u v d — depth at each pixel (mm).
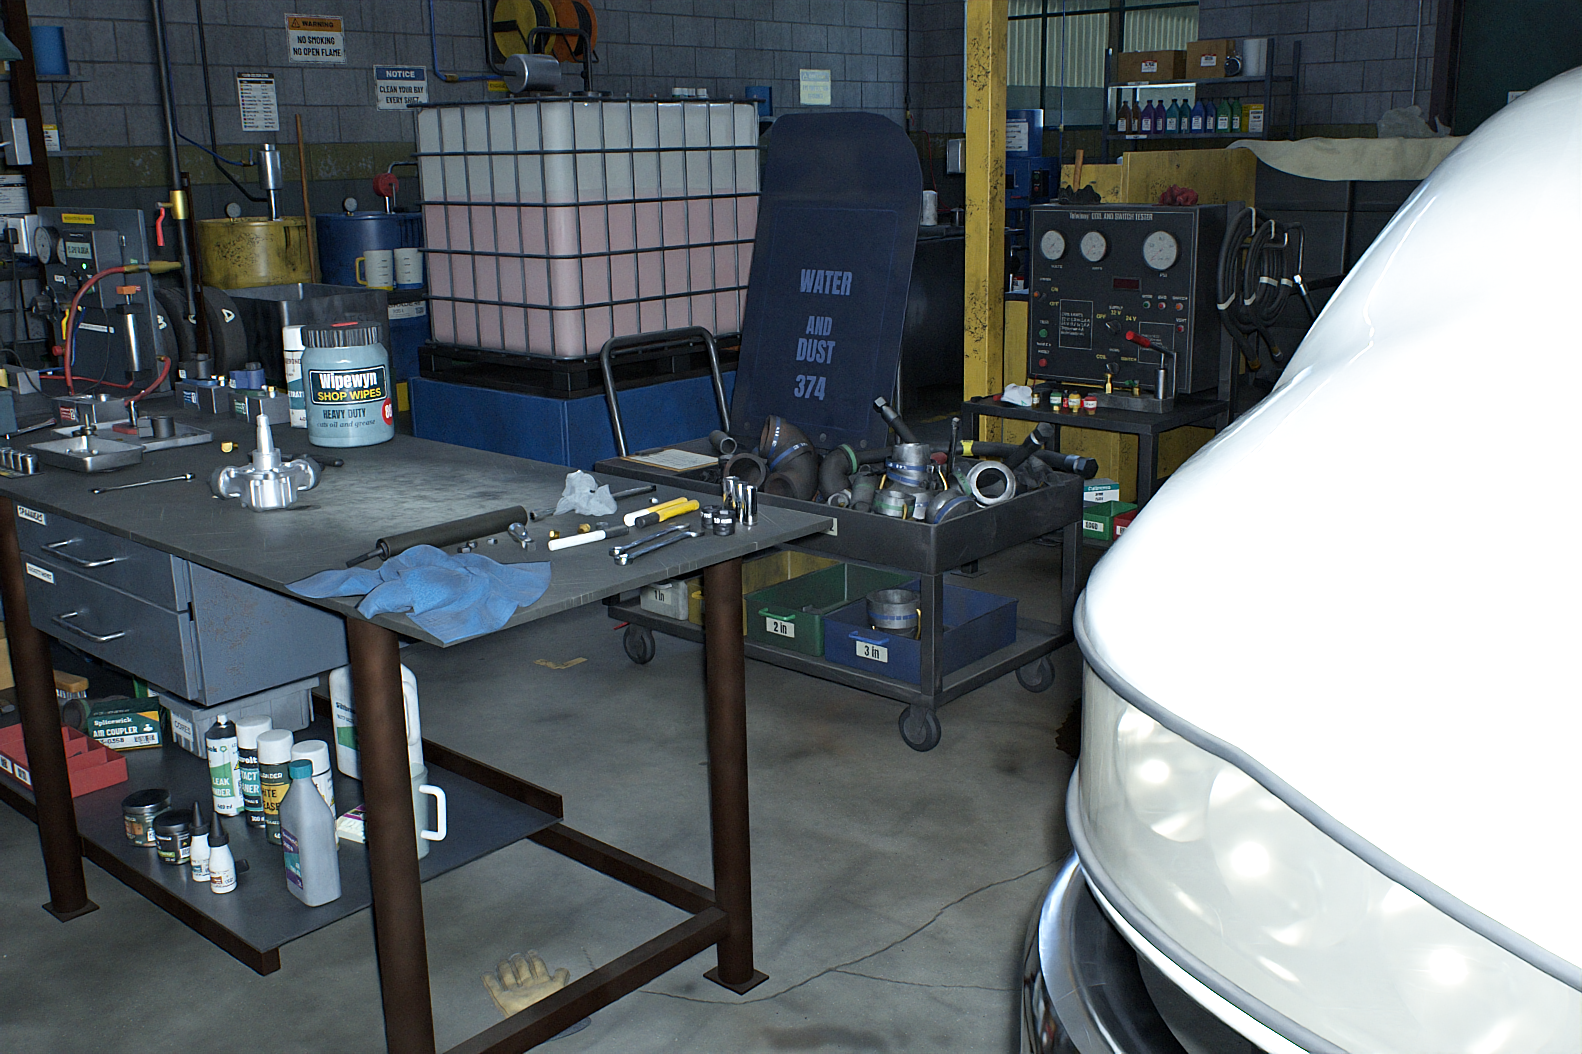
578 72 9463
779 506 3459
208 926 2449
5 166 7024
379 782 1874
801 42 10957
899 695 3340
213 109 7728
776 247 4123
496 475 2519
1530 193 1171
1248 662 819
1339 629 820
